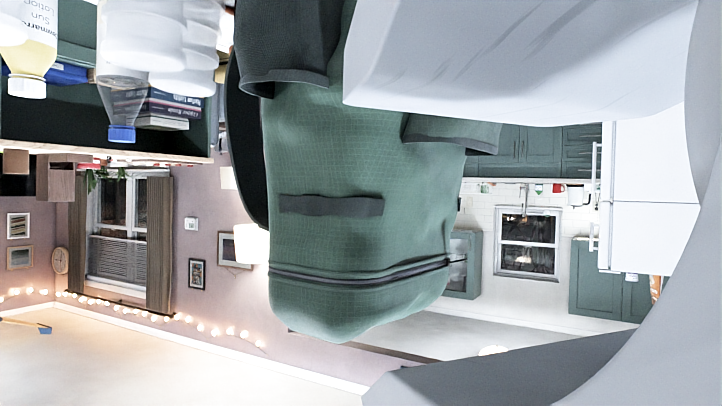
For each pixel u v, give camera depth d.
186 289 4.003
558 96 0.086
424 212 0.541
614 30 0.069
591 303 4.201
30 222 4.837
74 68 1.706
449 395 0.051
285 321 0.548
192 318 3.967
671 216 2.286
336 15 0.440
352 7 0.442
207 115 2.214
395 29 0.062
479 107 0.096
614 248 2.410
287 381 3.274
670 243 2.289
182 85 2.046
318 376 3.295
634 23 0.067
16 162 1.526
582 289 4.238
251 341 3.631
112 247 4.580
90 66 1.720
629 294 4.044
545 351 0.071
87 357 3.609
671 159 2.285
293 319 0.533
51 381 3.163
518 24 0.065
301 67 0.411
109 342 3.960
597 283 4.176
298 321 0.529
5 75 1.668
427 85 0.077
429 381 0.057
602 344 0.074
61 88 1.903
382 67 0.070
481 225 5.016
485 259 5.003
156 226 4.030
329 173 0.473
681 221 2.266
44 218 4.955
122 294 4.461
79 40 1.652
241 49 0.410
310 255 0.500
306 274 0.503
